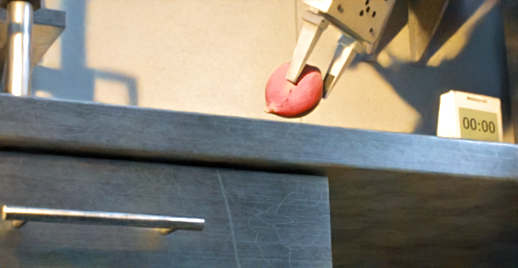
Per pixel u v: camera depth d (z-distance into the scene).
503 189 1.154
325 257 1.028
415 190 1.147
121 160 0.968
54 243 0.924
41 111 0.927
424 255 1.578
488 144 1.114
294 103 1.365
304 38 1.350
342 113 1.887
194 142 0.979
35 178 0.931
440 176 1.087
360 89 1.915
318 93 1.378
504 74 2.056
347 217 1.282
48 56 1.691
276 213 1.018
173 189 0.981
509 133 2.027
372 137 1.058
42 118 0.926
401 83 1.954
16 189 0.922
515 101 1.977
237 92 1.812
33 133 0.919
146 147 0.959
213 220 0.990
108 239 0.945
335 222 1.311
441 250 1.538
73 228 0.934
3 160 0.923
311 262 1.020
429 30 1.942
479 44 2.049
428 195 1.174
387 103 1.931
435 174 1.081
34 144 0.928
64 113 0.935
